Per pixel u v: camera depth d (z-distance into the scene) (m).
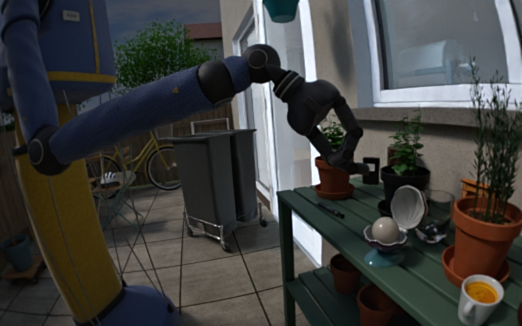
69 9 0.560
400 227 0.410
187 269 1.593
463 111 0.469
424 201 0.364
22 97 0.389
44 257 0.724
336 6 0.918
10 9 0.341
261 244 1.878
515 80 0.374
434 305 0.268
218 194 1.745
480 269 0.261
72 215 0.824
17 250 1.216
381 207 0.603
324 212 0.660
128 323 0.874
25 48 0.392
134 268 1.601
